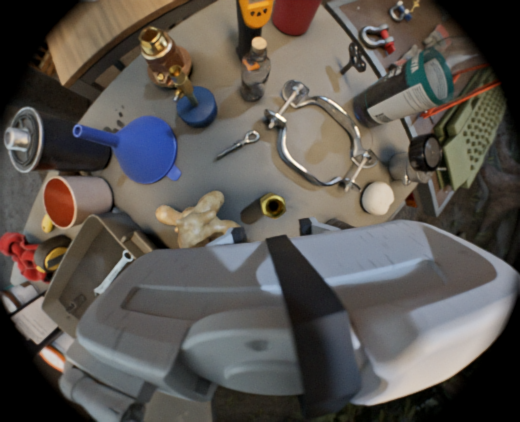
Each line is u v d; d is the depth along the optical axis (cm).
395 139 26.3
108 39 15.6
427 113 34.6
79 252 19.8
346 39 21.0
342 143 25.2
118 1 13.7
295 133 24.0
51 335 18.1
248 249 8.4
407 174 23.4
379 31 29.9
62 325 19.9
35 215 20.2
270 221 26.6
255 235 26.8
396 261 5.1
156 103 20.4
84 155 15.5
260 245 8.6
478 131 34.8
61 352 19.5
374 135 25.6
